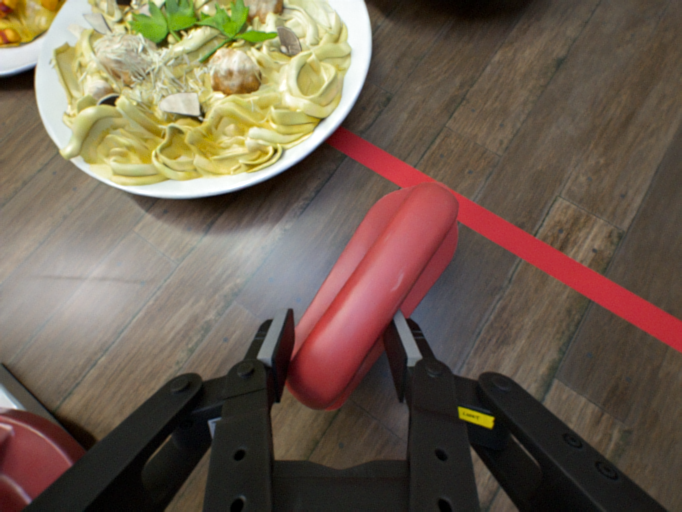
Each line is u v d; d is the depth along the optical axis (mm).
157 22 183
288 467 57
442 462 51
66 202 215
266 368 90
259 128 175
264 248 200
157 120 182
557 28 238
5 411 163
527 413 67
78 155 174
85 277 200
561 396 170
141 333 189
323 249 198
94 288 198
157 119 182
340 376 100
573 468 54
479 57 234
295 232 202
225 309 191
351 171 212
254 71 173
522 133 215
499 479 71
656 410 166
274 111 168
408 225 112
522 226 197
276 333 102
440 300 187
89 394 181
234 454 53
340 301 107
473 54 235
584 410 168
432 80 230
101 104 171
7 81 246
